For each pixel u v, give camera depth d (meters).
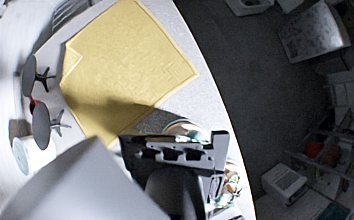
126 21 0.292
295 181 0.867
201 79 0.311
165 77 0.305
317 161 0.808
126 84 0.300
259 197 1.242
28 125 0.281
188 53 0.306
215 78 1.219
